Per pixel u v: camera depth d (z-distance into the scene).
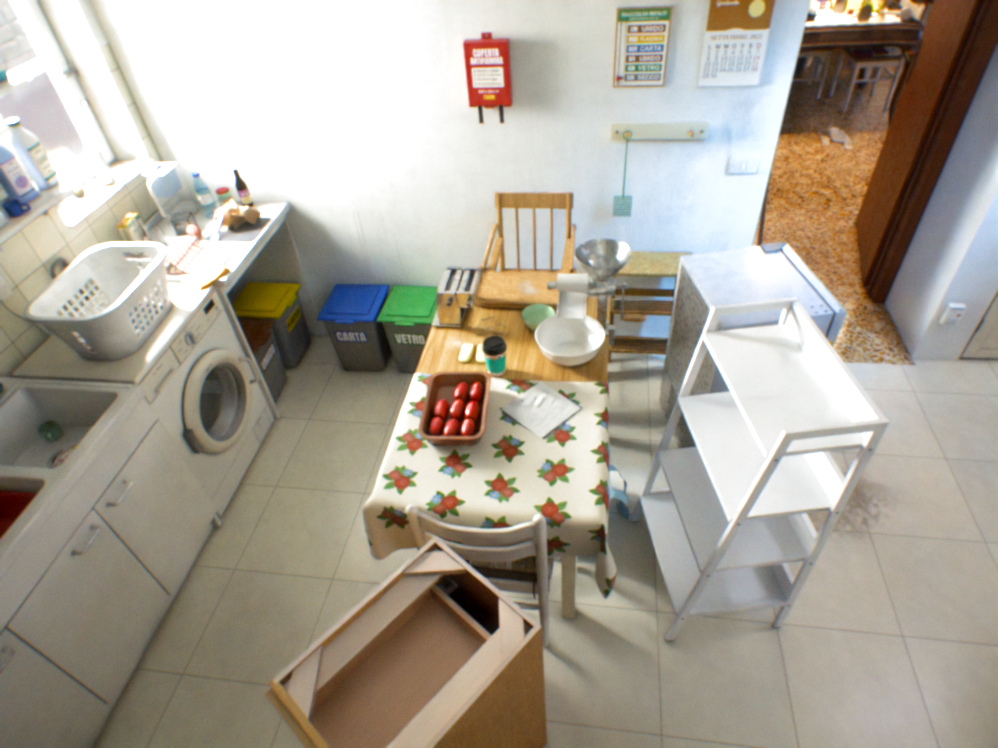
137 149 2.970
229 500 2.844
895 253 3.394
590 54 2.487
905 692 2.101
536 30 2.455
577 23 2.418
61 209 2.660
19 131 2.193
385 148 2.878
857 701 2.090
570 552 1.911
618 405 3.154
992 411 2.970
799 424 1.664
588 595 2.424
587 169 2.814
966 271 2.898
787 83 2.460
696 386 2.577
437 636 1.621
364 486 2.881
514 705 1.603
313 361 3.557
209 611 2.476
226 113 2.868
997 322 3.065
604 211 2.943
